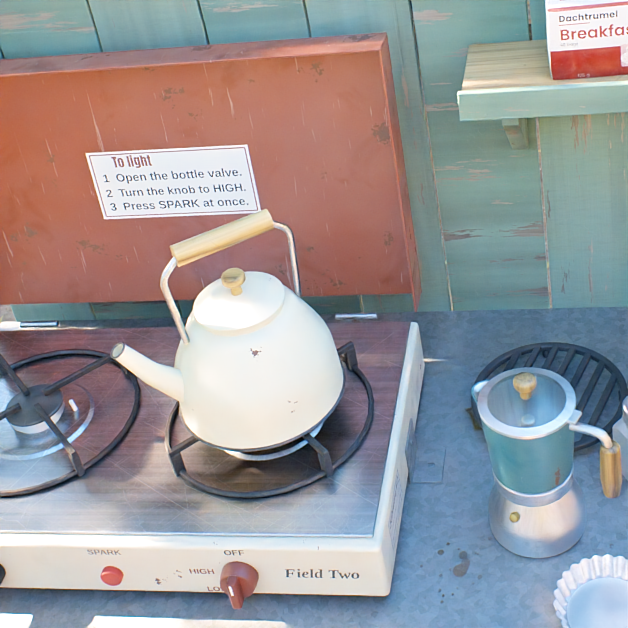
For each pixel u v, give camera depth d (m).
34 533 1.136
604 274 1.413
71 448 1.177
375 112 1.256
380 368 1.266
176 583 1.129
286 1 1.263
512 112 1.139
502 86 1.167
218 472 1.166
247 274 1.163
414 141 1.342
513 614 1.078
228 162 1.314
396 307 1.486
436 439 1.285
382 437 1.176
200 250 1.078
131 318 1.559
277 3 1.266
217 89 1.270
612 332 1.396
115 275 1.420
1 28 1.330
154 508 1.136
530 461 1.061
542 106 1.131
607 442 1.042
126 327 1.542
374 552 1.064
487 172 1.352
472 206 1.382
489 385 1.101
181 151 1.316
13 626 1.148
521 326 1.430
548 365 1.336
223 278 1.115
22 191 1.376
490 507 1.148
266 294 1.126
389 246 1.341
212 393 1.110
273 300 1.122
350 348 1.257
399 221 1.322
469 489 1.216
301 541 1.080
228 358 1.100
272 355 1.105
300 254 1.365
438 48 1.270
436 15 1.248
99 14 1.303
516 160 1.338
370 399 1.217
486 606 1.090
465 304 1.468
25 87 1.303
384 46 1.192
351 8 1.257
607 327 1.405
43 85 1.299
